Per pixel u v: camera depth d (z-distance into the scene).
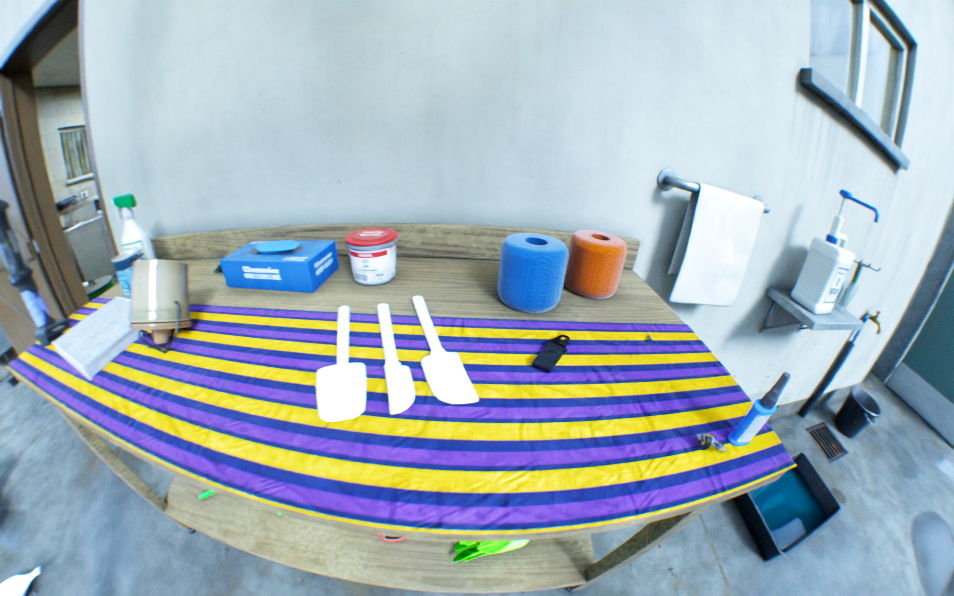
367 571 0.614
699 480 0.237
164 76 0.443
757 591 0.514
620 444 0.289
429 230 0.679
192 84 0.477
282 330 0.437
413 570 0.634
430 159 0.634
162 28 0.363
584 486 0.249
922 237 0.563
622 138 0.595
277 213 0.685
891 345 1.229
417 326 0.469
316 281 0.556
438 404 0.337
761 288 0.784
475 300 0.549
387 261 0.570
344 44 0.488
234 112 0.539
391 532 0.226
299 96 0.541
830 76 0.887
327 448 0.272
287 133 0.584
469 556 0.649
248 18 0.414
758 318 0.848
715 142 0.572
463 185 0.665
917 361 0.917
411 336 0.446
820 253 0.578
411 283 0.596
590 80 0.532
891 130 0.409
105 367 0.291
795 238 0.681
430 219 0.705
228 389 0.317
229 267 0.531
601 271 0.535
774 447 0.250
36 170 0.529
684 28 0.431
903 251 0.630
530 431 0.308
